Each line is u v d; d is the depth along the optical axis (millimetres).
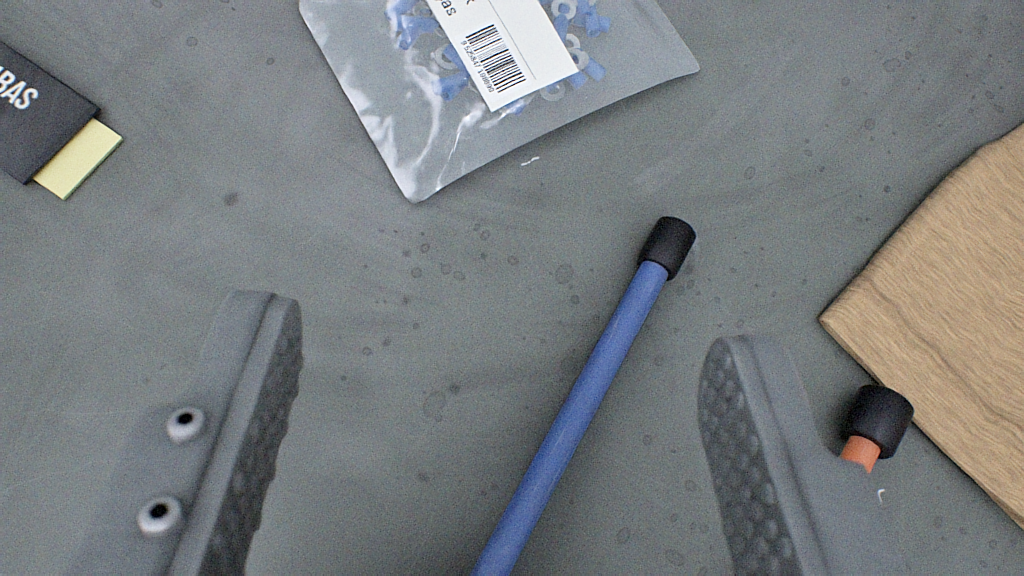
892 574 94
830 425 227
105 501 89
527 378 220
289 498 203
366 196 230
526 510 195
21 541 192
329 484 205
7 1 234
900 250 242
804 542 96
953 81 269
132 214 220
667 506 214
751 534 109
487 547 193
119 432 202
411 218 230
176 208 222
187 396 103
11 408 201
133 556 84
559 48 230
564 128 245
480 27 228
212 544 89
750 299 236
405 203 231
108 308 211
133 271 215
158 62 234
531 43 229
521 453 214
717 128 252
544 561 206
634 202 240
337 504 204
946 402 228
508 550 191
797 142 254
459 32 227
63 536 194
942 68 270
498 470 211
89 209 219
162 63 234
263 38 241
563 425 204
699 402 136
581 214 237
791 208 247
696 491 217
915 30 274
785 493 102
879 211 250
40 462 198
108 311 211
